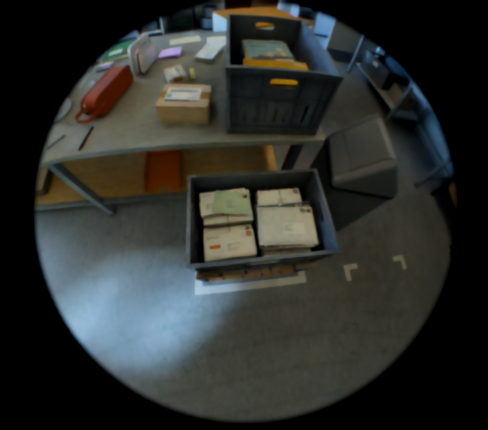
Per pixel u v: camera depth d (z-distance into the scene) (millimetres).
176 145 752
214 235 805
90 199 1149
